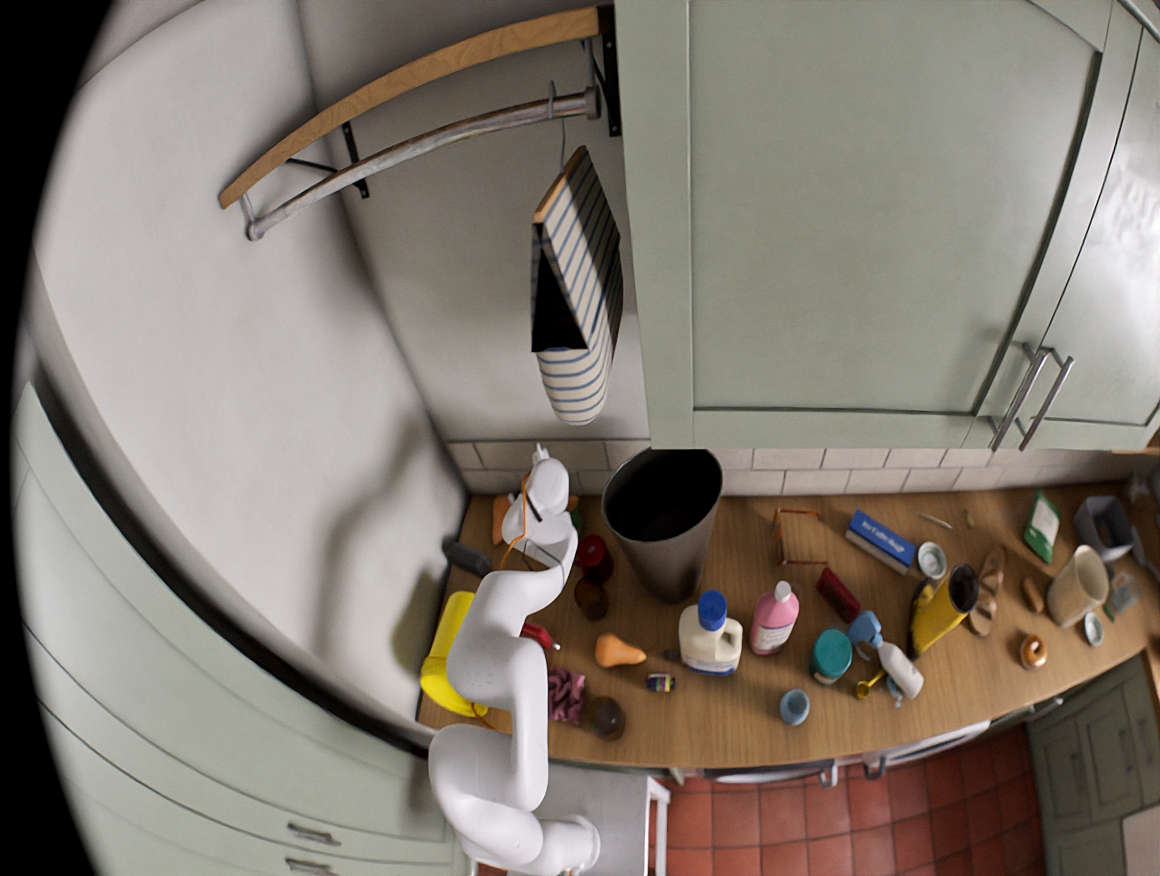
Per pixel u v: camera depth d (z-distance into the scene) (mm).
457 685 453
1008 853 1210
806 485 1192
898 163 359
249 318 389
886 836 1365
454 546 1035
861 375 546
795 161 368
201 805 215
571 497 998
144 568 210
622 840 822
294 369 513
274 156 271
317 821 524
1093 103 254
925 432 607
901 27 269
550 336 417
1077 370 518
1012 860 1185
